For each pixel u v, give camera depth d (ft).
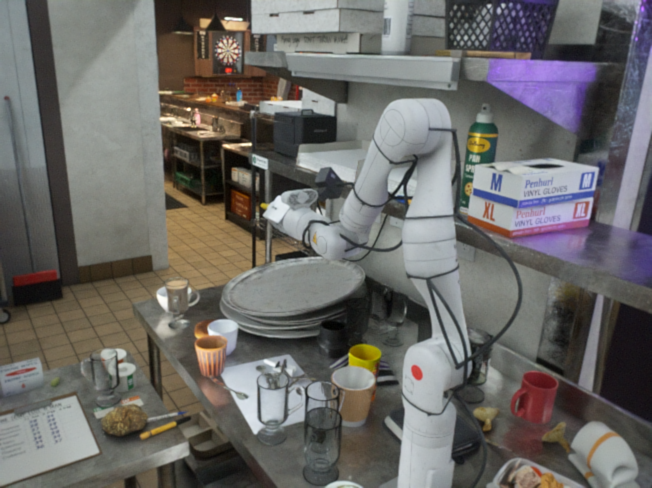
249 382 4.770
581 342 4.651
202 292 6.531
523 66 3.464
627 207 4.514
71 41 12.085
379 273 6.583
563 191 3.772
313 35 4.702
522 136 4.672
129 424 4.660
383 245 6.439
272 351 5.286
